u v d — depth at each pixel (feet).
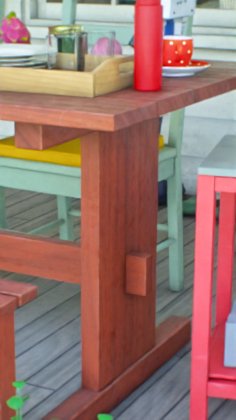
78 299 9.097
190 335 8.268
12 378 5.379
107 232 6.458
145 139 6.806
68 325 8.462
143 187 6.886
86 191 6.310
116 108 5.216
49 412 6.389
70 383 7.325
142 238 6.991
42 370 7.548
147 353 7.341
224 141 6.791
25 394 7.136
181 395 7.145
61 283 9.531
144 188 6.904
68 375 7.463
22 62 6.223
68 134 5.744
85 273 6.474
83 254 6.444
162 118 12.064
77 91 5.613
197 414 6.438
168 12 6.436
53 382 7.340
